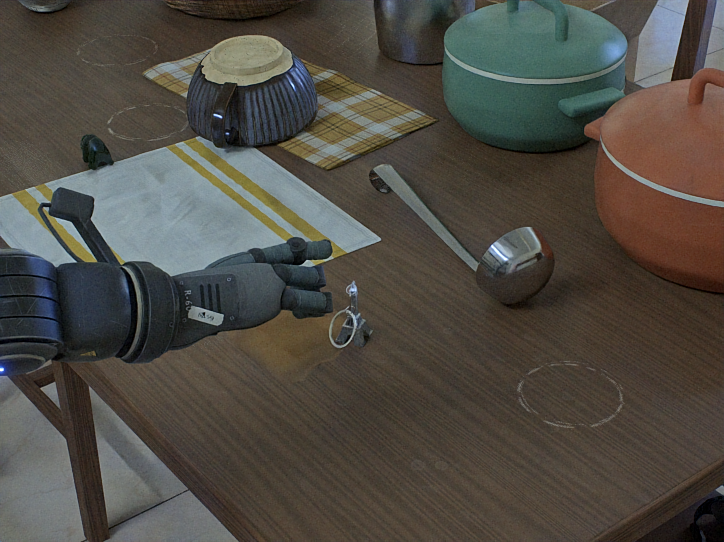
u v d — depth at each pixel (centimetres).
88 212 84.5
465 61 132.0
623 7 185.4
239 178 131.6
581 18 137.1
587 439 97.0
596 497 91.7
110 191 129.5
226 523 92.5
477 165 133.6
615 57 131.9
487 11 139.3
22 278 76.0
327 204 126.9
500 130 133.0
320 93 148.0
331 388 102.5
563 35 131.5
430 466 94.6
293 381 103.3
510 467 94.4
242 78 135.3
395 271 116.8
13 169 133.9
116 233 122.6
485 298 113.0
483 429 98.1
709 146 109.6
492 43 132.1
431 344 107.3
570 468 94.3
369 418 99.3
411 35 152.4
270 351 106.6
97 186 130.4
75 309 78.6
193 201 127.7
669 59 341.5
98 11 170.7
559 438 97.1
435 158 135.0
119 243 121.1
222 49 140.1
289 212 125.7
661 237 109.9
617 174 112.3
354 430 98.1
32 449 211.7
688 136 111.1
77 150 137.3
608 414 99.4
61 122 143.0
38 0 167.5
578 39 132.4
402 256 118.9
